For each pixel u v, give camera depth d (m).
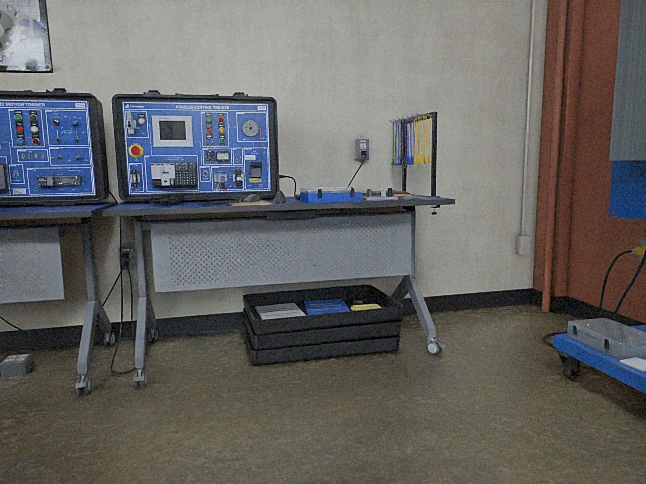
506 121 2.970
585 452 1.544
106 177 2.301
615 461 1.497
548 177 2.983
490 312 3.010
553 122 2.843
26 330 2.499
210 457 1.544
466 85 2.876
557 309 2.983
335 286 2.863
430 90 2.828
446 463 1.496
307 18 2.609
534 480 1.411
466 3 2.805
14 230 1.961
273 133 2.365
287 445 1.604
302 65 2.638
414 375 2.123
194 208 1.982
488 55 2.882
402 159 2.682
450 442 1.608
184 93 2.518
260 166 2.370
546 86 2.962
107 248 2.538
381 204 2.169
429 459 1.517
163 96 2.202
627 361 1.752
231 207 2.016
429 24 2.771
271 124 2.357
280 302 2.685
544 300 2.998
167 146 2.252
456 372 2.148
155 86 2.481
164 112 2.234
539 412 1.794
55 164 2.159
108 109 2.446
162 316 2.653
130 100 2.197
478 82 2.891
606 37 2.605
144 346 2.088
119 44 2.416
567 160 2.856
